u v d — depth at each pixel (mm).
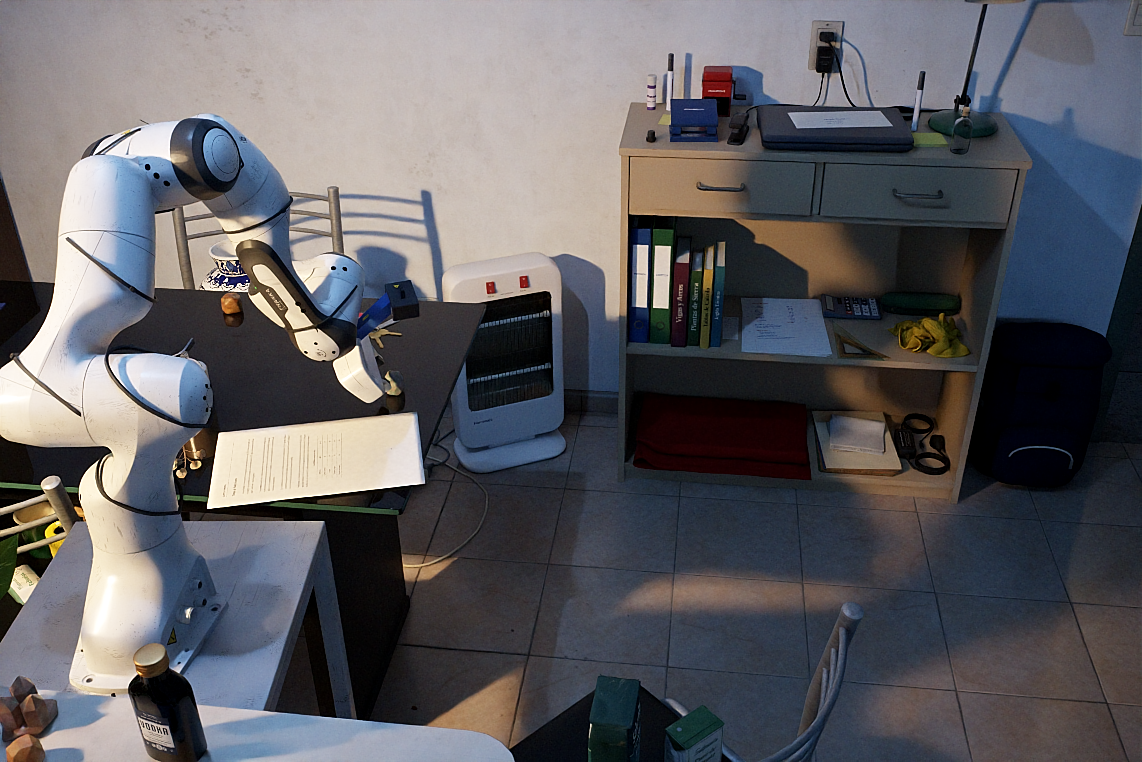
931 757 2244
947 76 2713
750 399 3235
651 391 3261
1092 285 2946
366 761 1157
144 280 1343
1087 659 2468
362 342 1959
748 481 3014
